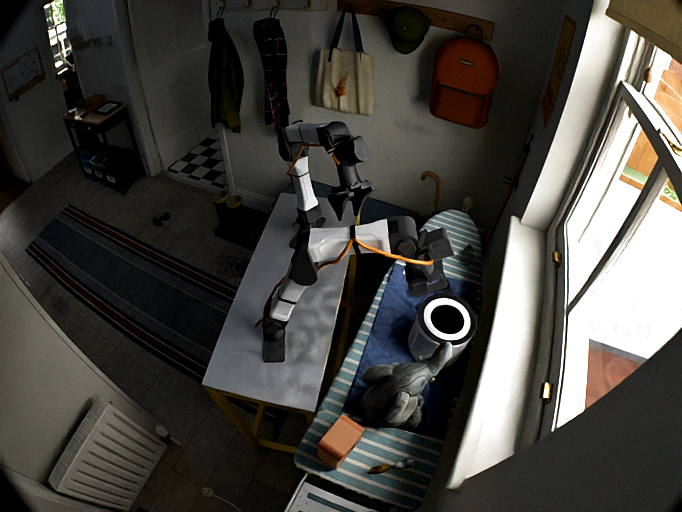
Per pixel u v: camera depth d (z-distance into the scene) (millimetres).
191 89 3124
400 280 1315
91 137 3787
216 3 1706
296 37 1748
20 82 2427
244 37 1847
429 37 1501
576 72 816
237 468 1588
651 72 400
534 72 1398
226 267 2472
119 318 2113
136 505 1339
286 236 1476
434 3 1369
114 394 1229
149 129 2882
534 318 980
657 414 203
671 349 219
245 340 1154
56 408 909
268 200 2727
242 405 1828
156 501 1383
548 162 1050
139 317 2138
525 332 948
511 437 746
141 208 2857
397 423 912
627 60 682
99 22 2072
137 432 1238
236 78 2056
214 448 1646
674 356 210
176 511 1370
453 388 1044
